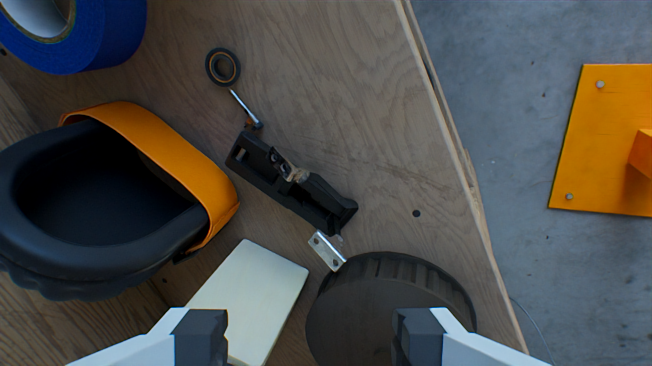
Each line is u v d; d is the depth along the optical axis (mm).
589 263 1228
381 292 328
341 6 283
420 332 86
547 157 1123
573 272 1256
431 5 1036
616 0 924
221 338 93
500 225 1256
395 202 341
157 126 344
